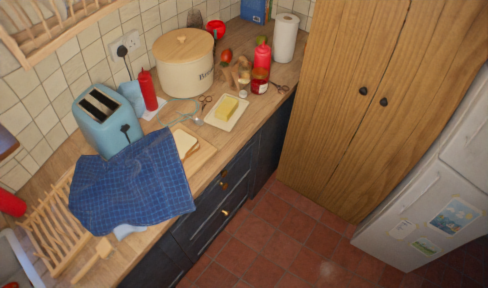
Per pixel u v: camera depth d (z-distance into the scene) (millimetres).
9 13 503
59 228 673
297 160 1573
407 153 1048
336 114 1168
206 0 1269
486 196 734
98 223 713
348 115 1130
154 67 1220
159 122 1010
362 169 1289
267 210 1785
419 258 1258
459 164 761
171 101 1083
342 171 1391
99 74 945
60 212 727
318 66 1058
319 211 1799
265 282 1480
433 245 1111
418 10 641
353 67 961
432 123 876
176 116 1034
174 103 1077
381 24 772
